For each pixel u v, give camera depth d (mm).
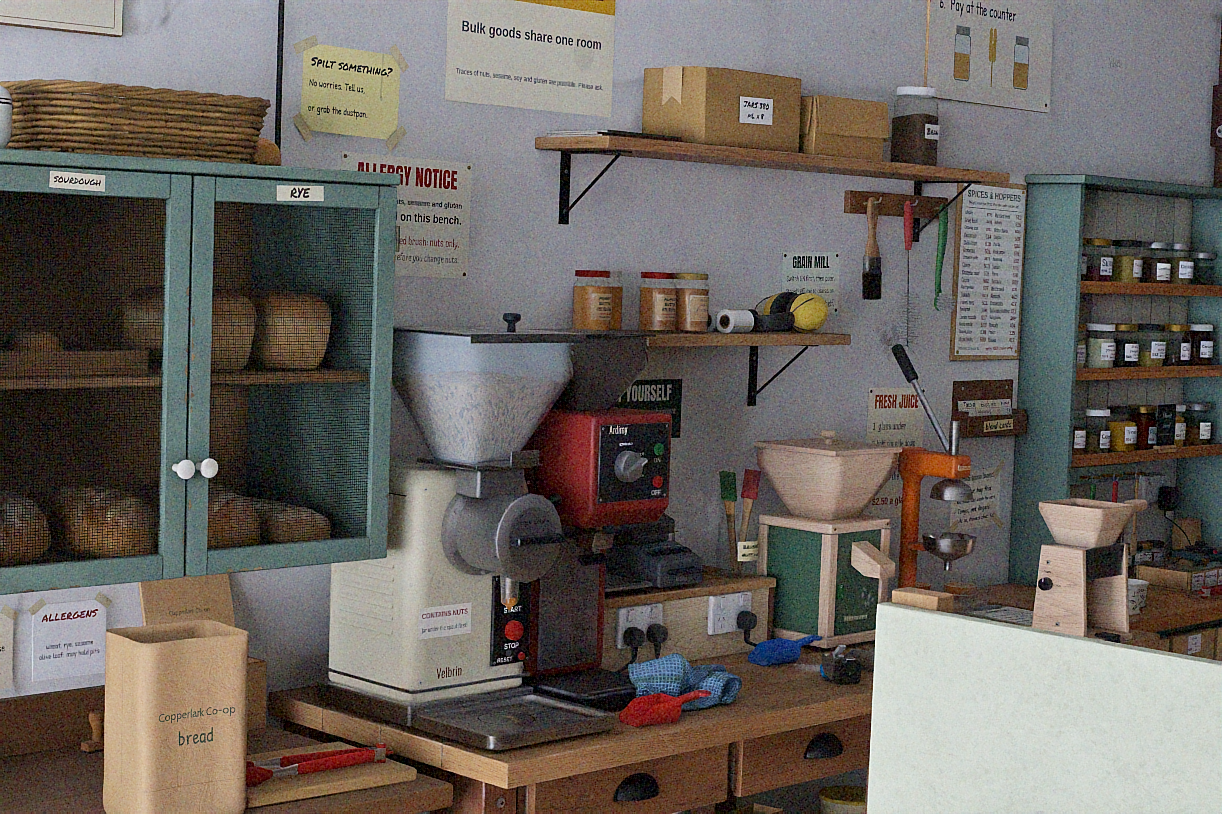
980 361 4926
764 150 4029
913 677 1533
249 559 3041
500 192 3824
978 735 1492
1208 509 5529
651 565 3900
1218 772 1355
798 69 4384
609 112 4002
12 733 3181
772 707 3555
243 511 3037
